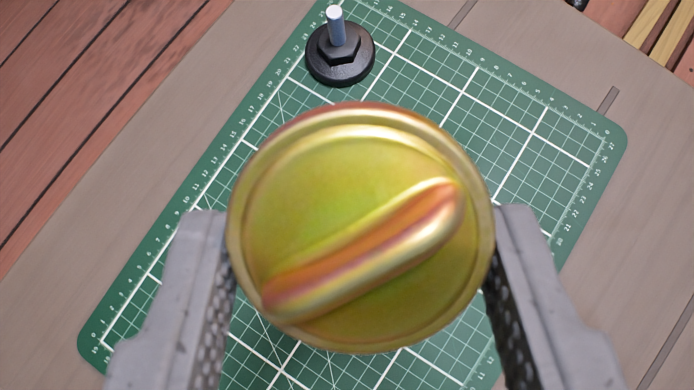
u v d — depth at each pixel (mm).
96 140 923
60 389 287
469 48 316
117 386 74
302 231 92
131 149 318
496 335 98
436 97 310
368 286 83
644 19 878
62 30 982
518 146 301
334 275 83
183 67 328
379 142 88
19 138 935
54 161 920
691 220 288
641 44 868
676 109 303
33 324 297
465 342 278
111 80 949
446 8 327
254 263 96
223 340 95
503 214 104
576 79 311
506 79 310
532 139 301
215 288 93
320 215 91
